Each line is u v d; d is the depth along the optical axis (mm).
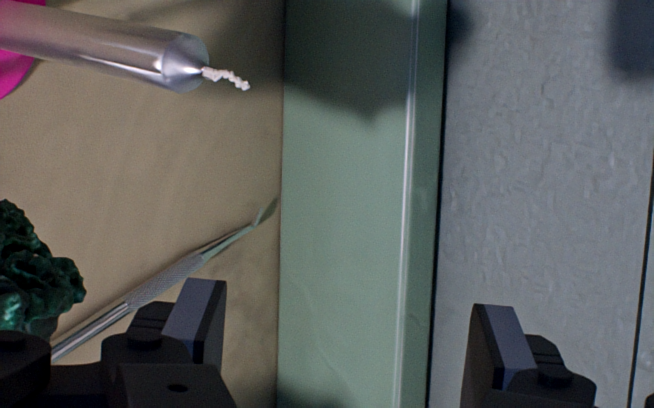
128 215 413
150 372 159
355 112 421
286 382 469
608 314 383
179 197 425
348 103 423
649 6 356
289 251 456
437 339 436
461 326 427
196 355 192
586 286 388
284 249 457
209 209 435
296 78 439
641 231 370
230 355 456
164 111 414
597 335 387
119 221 411
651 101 361
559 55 381
